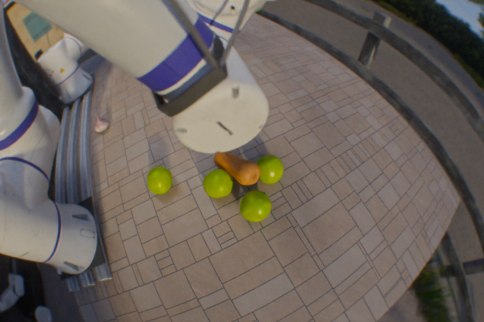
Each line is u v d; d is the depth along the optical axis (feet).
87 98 2.181
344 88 2.089
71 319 2.925
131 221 1.454
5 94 0.470
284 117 1.876
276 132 1.792
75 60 1.953
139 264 1.289
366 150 1.661
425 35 12.748
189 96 0.452
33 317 2.152
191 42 0.419
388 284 1.082
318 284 1.173
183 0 0.361
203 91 0.454
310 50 2.530
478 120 1.381
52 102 5.039
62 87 1.952
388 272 1.130
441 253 3.249
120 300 1.140
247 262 1.287
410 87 6.546
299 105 1.950
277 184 1.552
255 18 3.240
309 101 1.977
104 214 1.485
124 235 1.398
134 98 2.175
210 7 0.597
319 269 1.224
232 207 1.483
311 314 1.071
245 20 0.736
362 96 2.024
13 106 0.570
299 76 2.194
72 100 2.175
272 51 2.503
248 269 1.264
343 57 3.796
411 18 14.242
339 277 1.178
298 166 1.617
